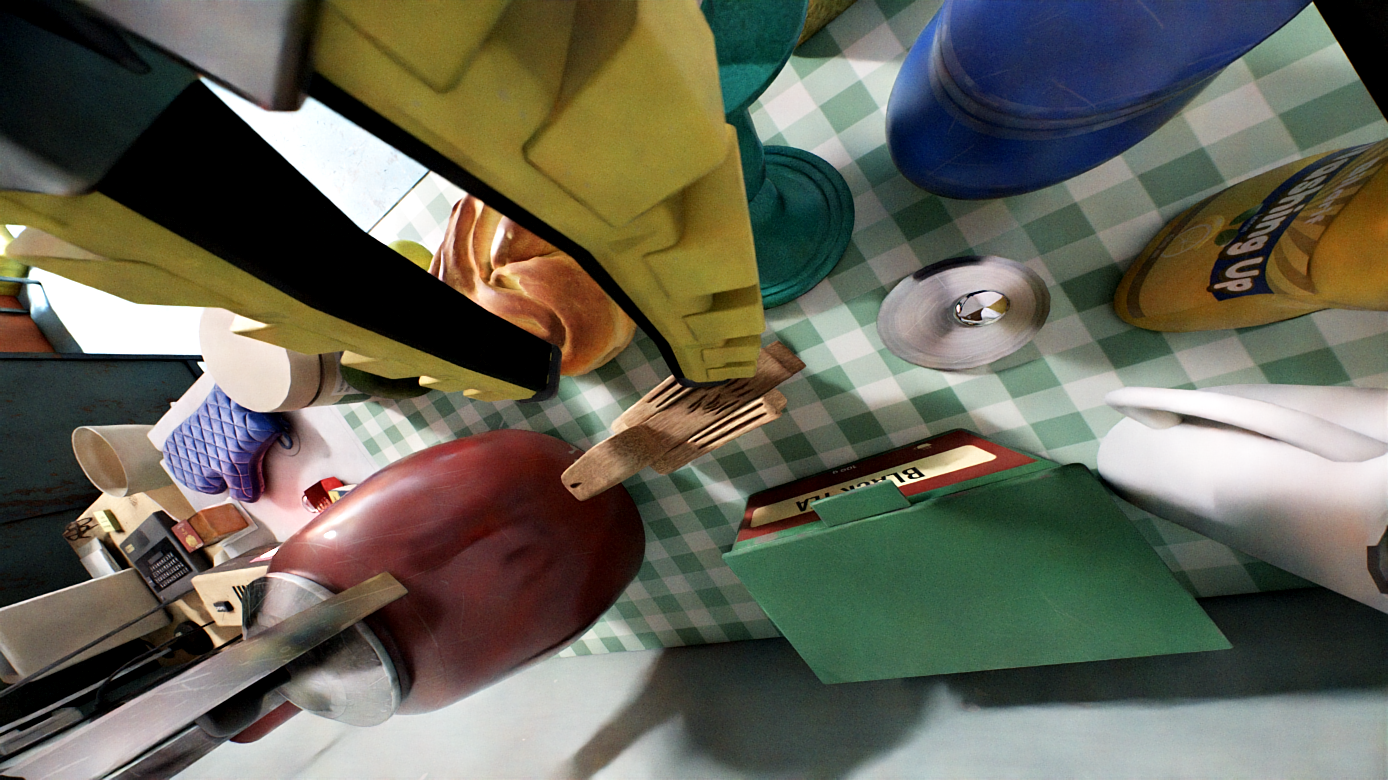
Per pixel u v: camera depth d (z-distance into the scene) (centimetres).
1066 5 8.0
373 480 17.1
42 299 239.8
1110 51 8.1
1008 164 10.9
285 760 31.9
